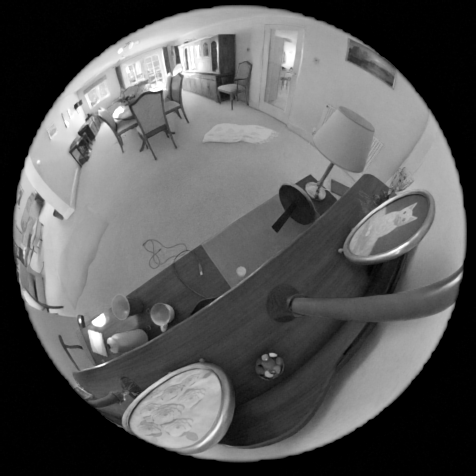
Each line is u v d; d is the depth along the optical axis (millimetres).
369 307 61
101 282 1228
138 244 1418
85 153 2161
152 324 493
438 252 117
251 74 2054
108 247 1393
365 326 172
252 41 1258
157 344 215
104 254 1358
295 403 115
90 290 1173
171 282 566
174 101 2032
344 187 1734
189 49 1811
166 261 1358
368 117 1057
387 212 208
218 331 232
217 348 219
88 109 2315
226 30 1132
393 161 1112
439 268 96
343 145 386
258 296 257
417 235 99
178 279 572
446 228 101
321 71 1044
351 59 526
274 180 1752
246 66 1851
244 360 211
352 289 257
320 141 452
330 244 296
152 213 1565
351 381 120
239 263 602
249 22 716
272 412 116
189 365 189
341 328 222
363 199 350
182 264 597
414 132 572
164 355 207
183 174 1790
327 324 232
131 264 1331
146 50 1761
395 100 522
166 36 1135
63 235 1435
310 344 219
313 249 292
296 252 290
